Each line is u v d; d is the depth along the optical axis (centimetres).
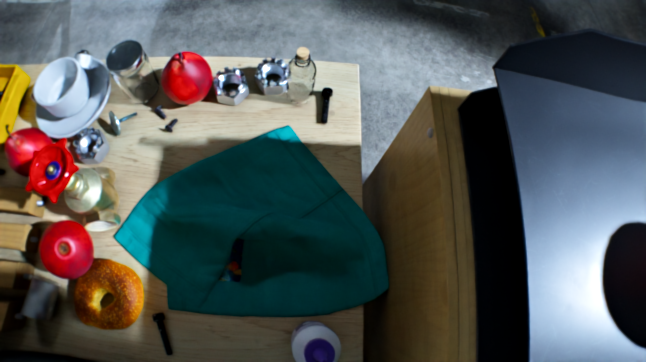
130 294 37.5
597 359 18.0
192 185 44.9
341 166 48.8
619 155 23.7
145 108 48.7
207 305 40.7
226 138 48.4
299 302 42.1
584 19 199.9
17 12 153.1
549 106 24.2
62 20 153.7
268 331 40.7
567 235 20.8
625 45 19.9
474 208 28.0
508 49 22.6
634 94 25.5
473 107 30.6
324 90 50.9
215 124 48.9
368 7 172.2
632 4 217.9
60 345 36.1
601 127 24.4
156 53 150.8
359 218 46.4
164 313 39.9
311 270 43.3
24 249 37.0
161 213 42.3
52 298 36.0
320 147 49.4
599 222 21.4
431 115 31.3
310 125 50.4
